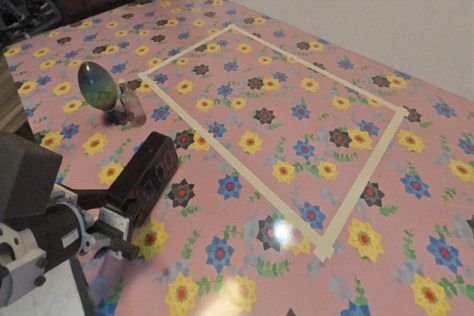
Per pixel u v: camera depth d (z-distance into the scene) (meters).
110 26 0.813
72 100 0.551
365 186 0.386
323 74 0.596
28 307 0.502
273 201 0.372
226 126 0.484
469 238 0.329
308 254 0.321
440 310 0.277
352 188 0.384
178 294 0.294
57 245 0.196
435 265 0.308
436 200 0.367
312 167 0.413
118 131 0.482
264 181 0.397
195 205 0.371
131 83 0.590
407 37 0.547
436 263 0.310
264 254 0.322
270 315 0.278
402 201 0.367
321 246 0.327
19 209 0.152
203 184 0.396
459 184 0.384
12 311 0.498
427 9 0.496
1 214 0.142
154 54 0.681
